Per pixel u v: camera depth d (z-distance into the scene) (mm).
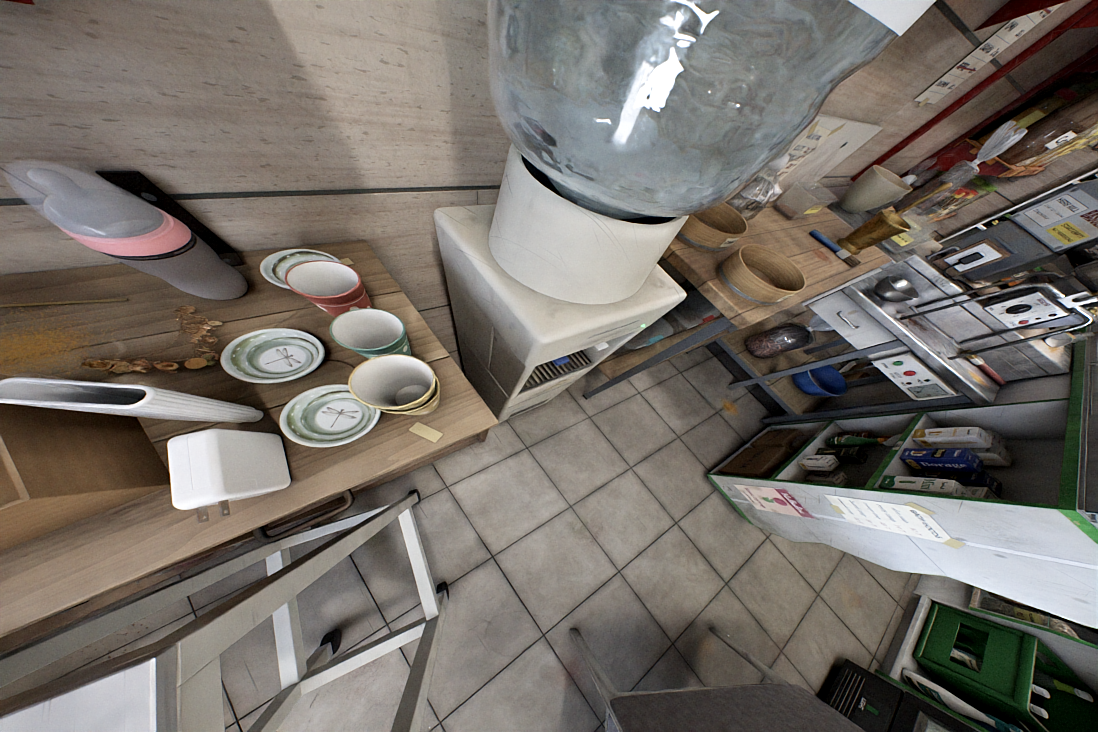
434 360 359
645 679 934
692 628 1040
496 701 817
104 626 370
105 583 209
